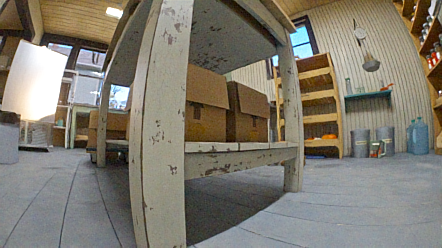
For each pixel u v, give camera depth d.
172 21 0.243
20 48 0.820
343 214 0.320
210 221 0.396
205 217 0.421
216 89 0.500
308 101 1.940
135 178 0.213
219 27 0.589
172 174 0.226
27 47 0.912
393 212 0.211
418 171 0.376
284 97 0.686
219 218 0.415
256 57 0.823
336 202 0.416
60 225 0.218
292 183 0.618
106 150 1.178
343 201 0.407
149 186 0.200
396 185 0.362
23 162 0.593
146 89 0.209
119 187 0.632
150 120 0.211
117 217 0.352
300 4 2.132
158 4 0.240
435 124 0.504
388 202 0.274
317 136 2.131
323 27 2.031
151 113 0.212
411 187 0.276
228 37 0.657
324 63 1.920
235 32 0.618
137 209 0.208
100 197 0.467
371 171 0.700
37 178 0.441
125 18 0.614
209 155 0.294
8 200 0.171
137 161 0.207
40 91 1.194
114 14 2.117
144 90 0.209
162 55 0.228
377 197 0.341
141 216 0.194
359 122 1.660
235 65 0.933
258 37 0.642
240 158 0.354
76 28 2.382
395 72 1.199
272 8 0.578
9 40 1.283
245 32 0.614
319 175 0.867
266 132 0.719
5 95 0.734
